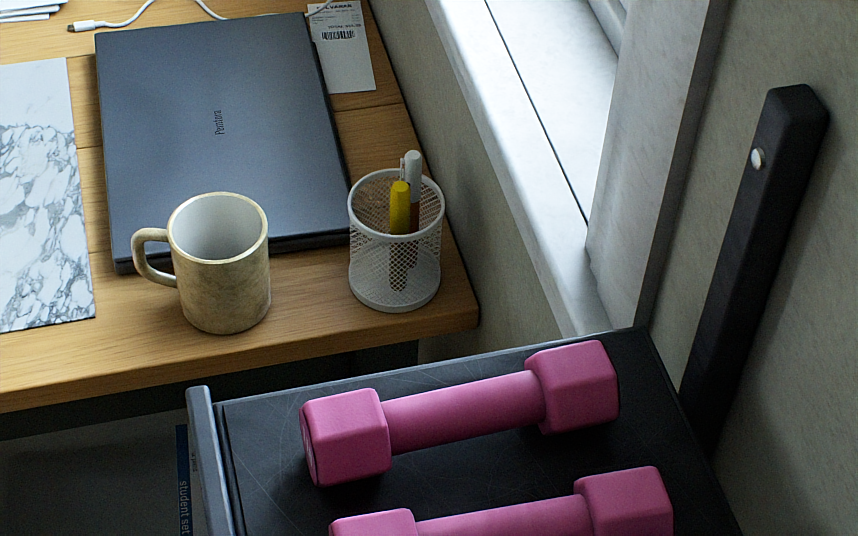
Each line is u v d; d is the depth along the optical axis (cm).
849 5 49.6
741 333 61.7
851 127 50.9
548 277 82.2
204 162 123.8
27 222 120.9
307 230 118.5
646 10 66.0
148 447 194.4
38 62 135.9
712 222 65.1
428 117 125.7
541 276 91.4
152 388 121.1
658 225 69.9
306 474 63.4
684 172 67.3
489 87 92.3
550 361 63.4
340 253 120.2
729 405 66.8
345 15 143.4
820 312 55.8
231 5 143.9
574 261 81.7
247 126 127.3
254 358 113.7
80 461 192.3
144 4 142.8
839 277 53.7
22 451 193.1
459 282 118.5
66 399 111.4
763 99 57.7
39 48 137.8
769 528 64.5
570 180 86.5
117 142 125.1
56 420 120.9
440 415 62.2
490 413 62.7
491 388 63.1
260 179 122.6
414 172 109.5
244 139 126.1
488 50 95.0
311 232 118.5
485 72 93.4
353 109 133.5
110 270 117.8
